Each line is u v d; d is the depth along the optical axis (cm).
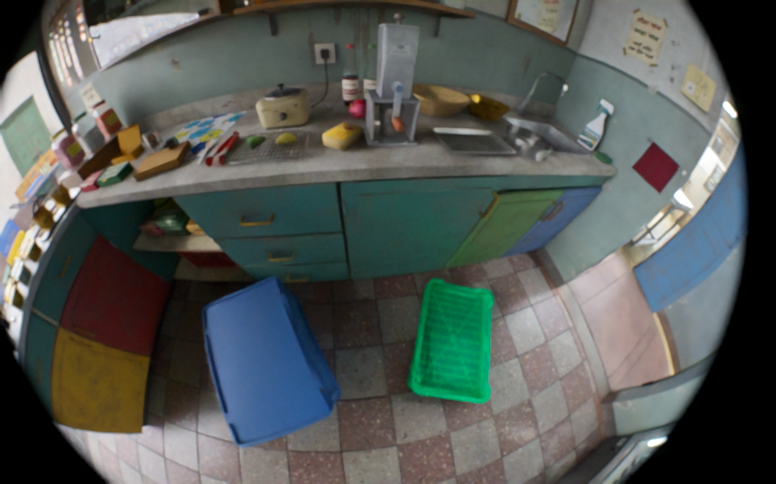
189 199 46.3
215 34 54.6
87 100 46.6
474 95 82.4
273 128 63.3
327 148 52.9
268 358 56.0
